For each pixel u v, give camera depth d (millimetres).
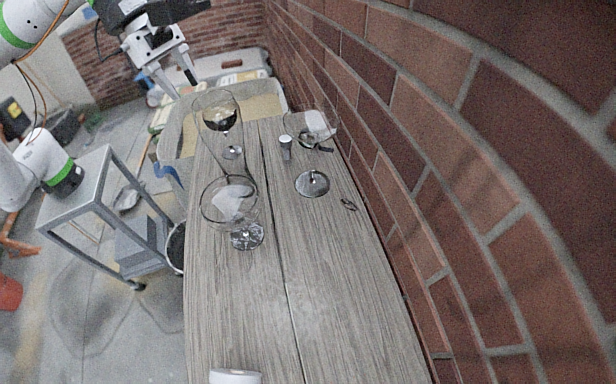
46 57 1695
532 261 131
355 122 464
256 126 676
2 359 696
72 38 1705
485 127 162
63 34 1601
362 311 359
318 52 589
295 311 365
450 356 249
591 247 81
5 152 317
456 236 229
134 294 1128
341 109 530
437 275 278
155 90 2069
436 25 179
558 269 106
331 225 463
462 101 184
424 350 317
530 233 132
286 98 1619
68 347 872
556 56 80
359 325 345
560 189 103
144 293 1135
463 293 223
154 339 980
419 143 267
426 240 290
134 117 2362
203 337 337
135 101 2650
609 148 65
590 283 80
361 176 500
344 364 308
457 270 232
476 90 160
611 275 66
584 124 78
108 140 2123
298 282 396
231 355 320
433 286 284
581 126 81
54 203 595
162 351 945
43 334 885
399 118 298
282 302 375
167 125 1118
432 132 236
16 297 957
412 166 295
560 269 105
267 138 638
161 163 949
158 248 1079
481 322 191
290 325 351
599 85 61
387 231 418
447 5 150
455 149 206
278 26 1258
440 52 186
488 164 168
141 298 1116
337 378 295
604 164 69
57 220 566
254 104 1365
